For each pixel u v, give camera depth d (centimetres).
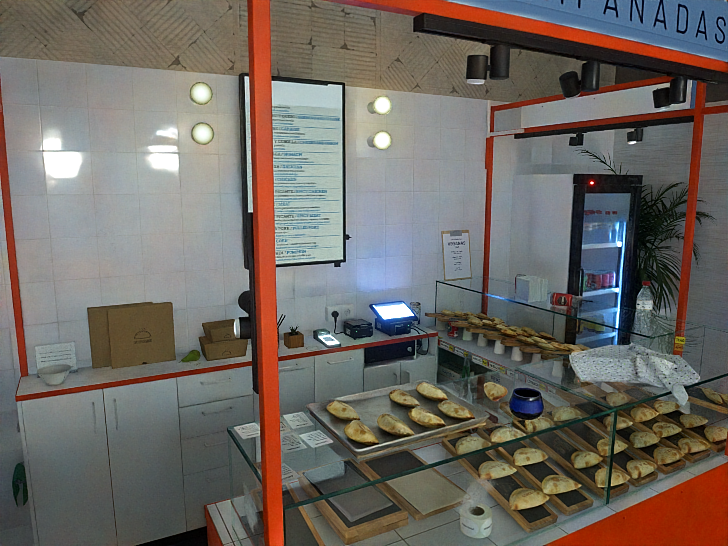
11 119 233.5
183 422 260.2
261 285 92.4
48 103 239.3
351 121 311.3
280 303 306.3
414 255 345.1
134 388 247.1
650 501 159.4
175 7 257.9
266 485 98.3
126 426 247.7
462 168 353.5
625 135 410.3
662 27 123.4
